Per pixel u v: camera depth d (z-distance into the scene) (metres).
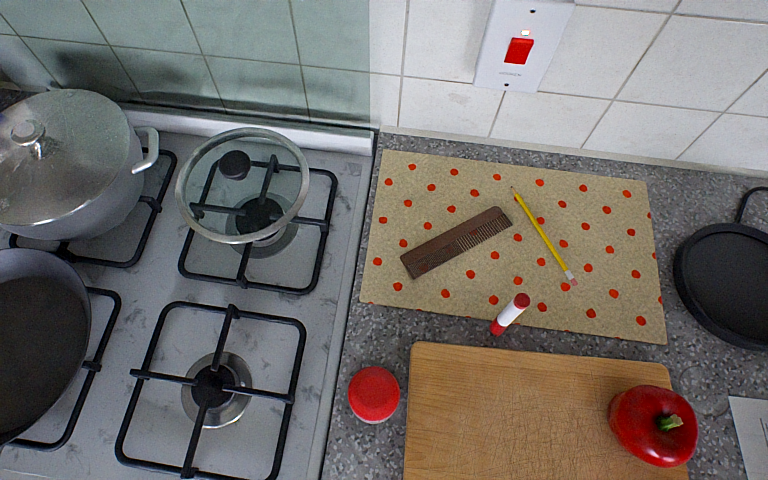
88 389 0.646
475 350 0.628
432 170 0.774
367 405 0.557
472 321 0.664
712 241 0.700
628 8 0.549
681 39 0.575
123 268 0.739
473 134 0.797
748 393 0.618
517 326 0.660
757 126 0.682
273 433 0.631
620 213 0.736
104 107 0.687
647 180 0.767
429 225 0.729
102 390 0.656
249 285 0.710
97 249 0.754
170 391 0.655
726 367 0.633
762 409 0.609
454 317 0.667
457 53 0.648
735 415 0.605
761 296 0.661
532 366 0.618
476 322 0.663
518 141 0.794
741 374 0.629
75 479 0.607
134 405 0.635
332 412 0.612
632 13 0.554
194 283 0.727
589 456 0.570
